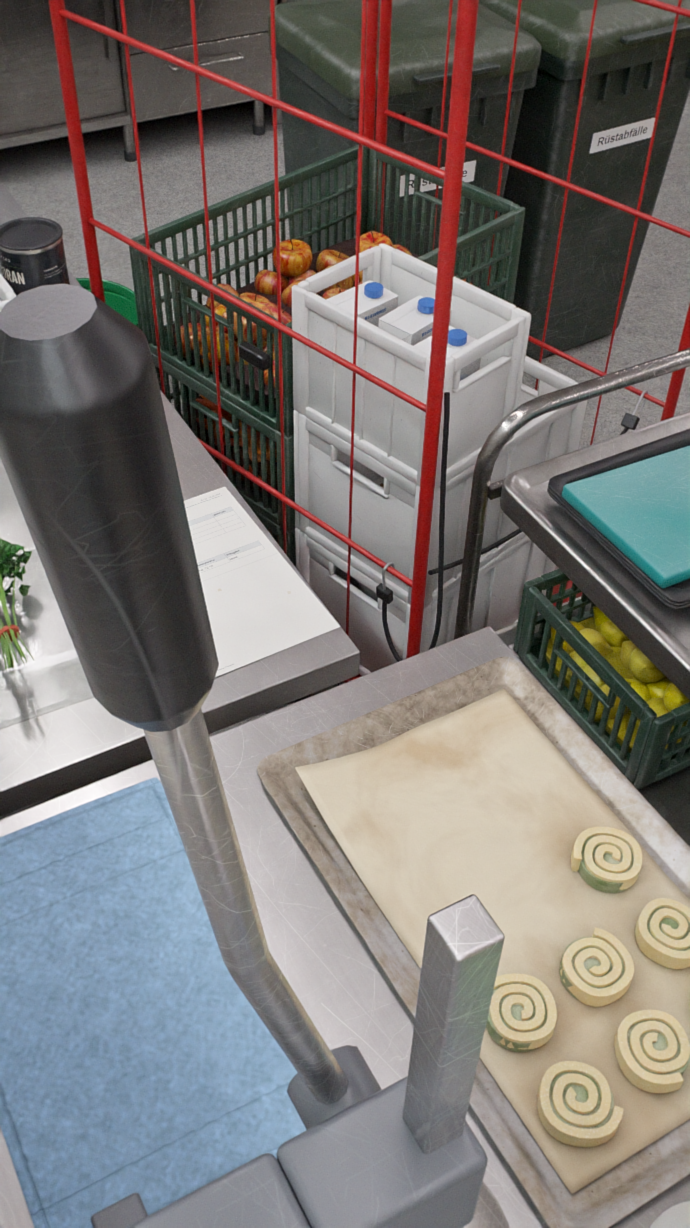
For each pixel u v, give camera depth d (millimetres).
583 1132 941
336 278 1813
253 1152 951
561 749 1252
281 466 2050
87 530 205
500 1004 1022
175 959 1071
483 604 2122
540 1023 1006
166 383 2195
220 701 1294
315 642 1360
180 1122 967
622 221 3121
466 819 1181
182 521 221
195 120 4511
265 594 1415
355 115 2501
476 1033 353
